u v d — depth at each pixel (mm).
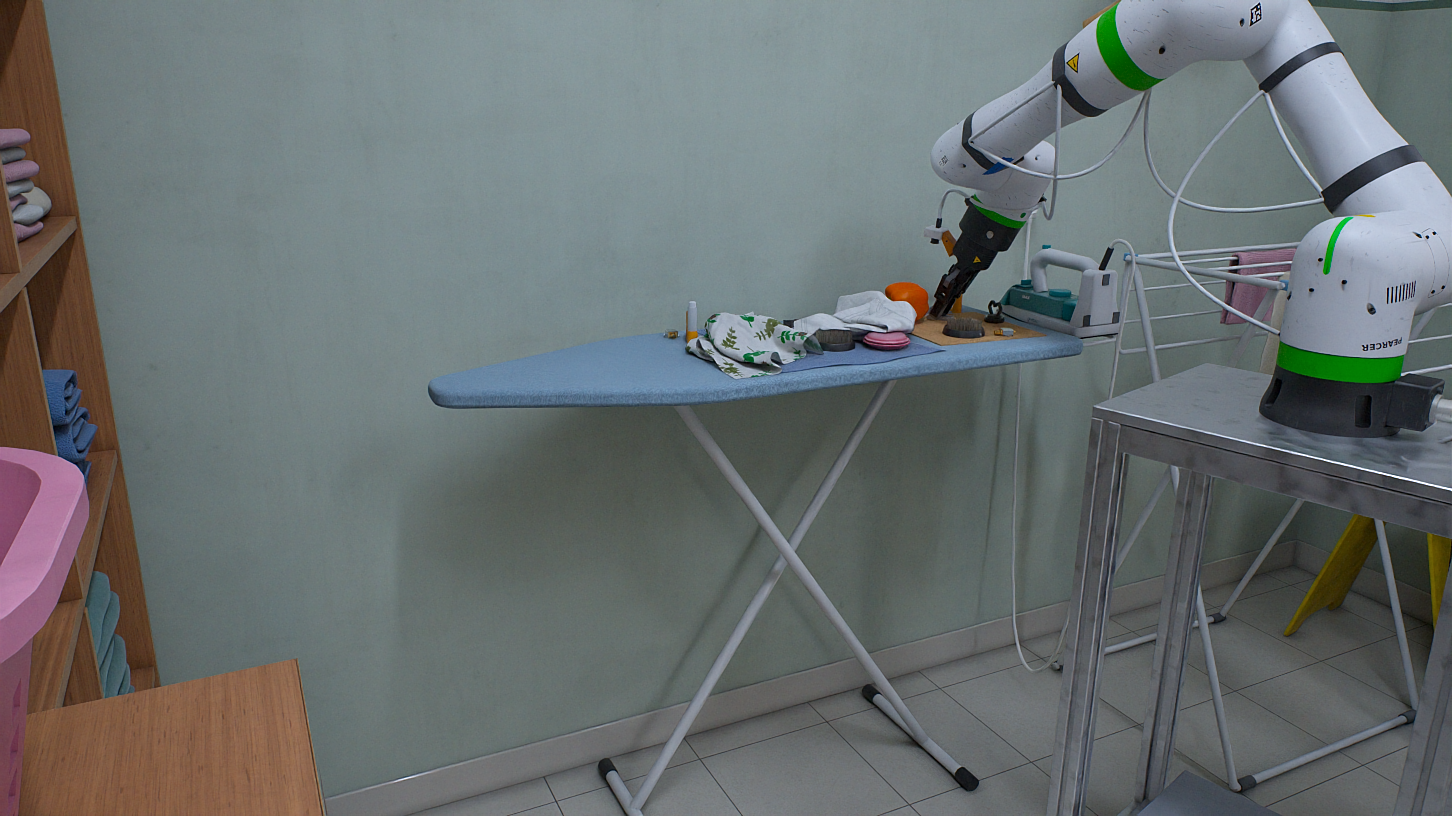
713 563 2079
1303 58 1387
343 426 1683
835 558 2218
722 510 2056
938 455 2271
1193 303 2509
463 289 1711
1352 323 1200
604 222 1790
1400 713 2257
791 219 1953
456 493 1799
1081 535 1393
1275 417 1278
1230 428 1254
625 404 1494
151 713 665
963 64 2034
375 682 1824
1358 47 2533
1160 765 1712
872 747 2124
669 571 2037
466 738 1933
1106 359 2426
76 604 1056
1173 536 1618
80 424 1367
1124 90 1436
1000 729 2188
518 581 1896
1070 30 2128
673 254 1863
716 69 1808
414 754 1894
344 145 1573
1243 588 2578
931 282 2139
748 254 1931
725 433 2012
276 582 1700
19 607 389
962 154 1666
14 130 1182
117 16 1405
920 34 1972
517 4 1632
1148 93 1484
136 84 1435
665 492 1986
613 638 2020
